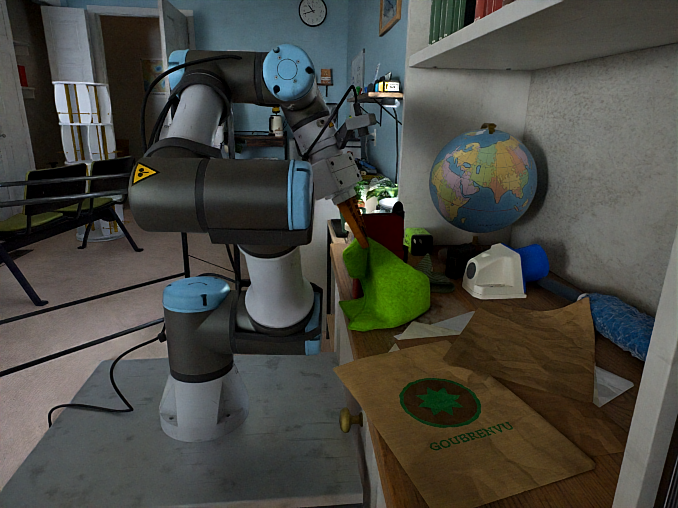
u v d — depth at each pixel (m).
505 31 0.558
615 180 0.744
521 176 0.842
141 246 3.864
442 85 0.999
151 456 0.605
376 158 3.182
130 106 6.270
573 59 0.812
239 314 0.609
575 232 0.852
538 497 0.377
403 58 2.345
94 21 4.714
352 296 0.783
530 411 0.476
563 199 0.889
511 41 0.631
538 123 0.980
